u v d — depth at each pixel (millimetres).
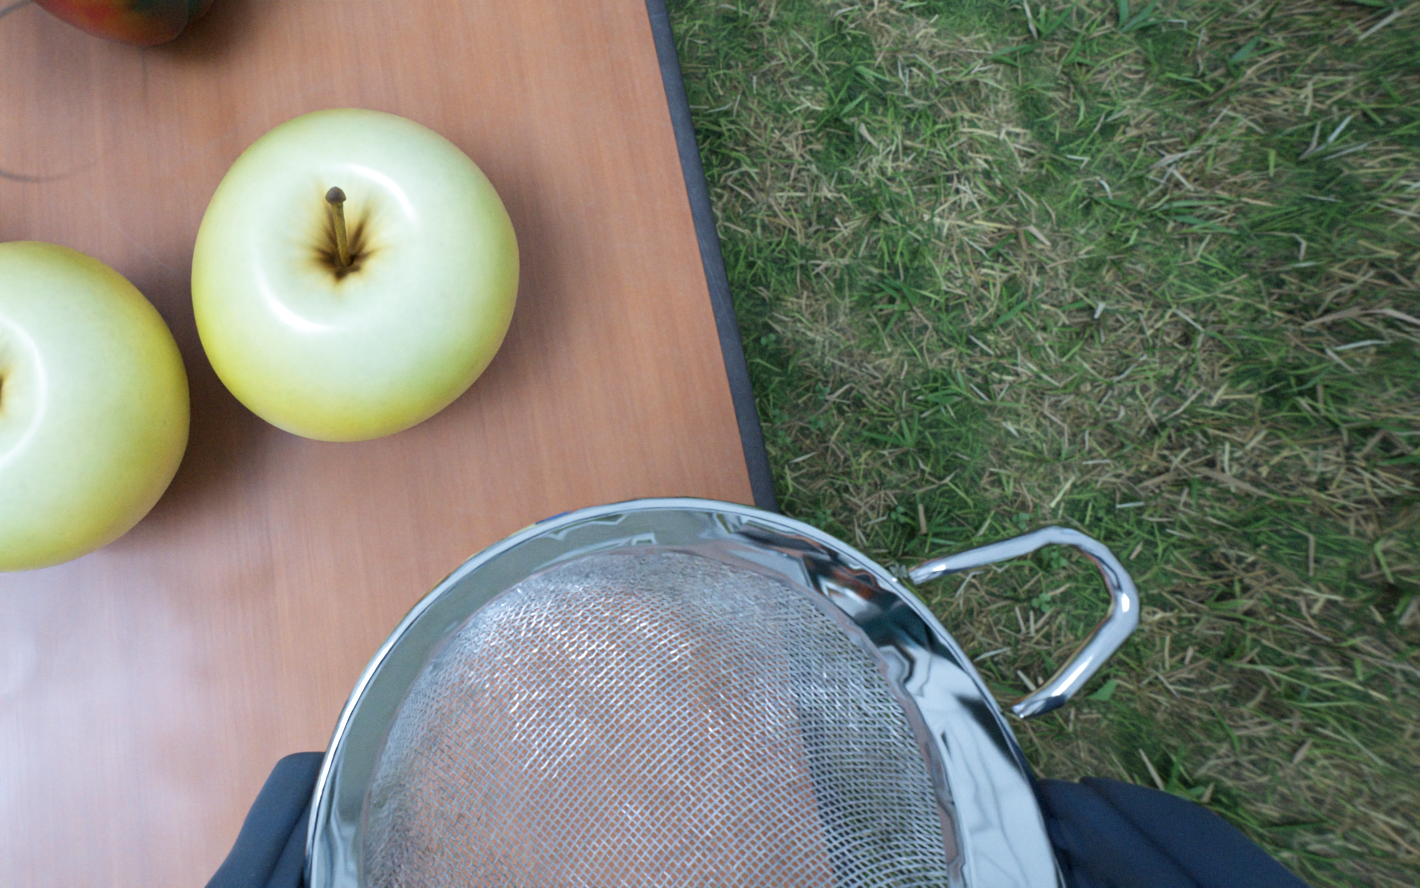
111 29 259
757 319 988
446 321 197
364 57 293
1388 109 977
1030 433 935
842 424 956
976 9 1040
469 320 200
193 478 268
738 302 994
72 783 253
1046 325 957
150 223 288
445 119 285
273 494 265
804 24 1056
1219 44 1005
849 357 970
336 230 196
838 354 972
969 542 908
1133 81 1005
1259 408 924
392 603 255
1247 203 967
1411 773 863
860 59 1040
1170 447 921
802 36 1053
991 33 1032
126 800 251
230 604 260
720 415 258
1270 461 914
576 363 265
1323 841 855
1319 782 863
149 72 299
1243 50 992
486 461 261
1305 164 971
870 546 927
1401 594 888
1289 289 946
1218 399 928
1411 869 852
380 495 262
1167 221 969
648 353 263
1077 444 929
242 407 272
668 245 270
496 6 292
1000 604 893
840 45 1046
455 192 201
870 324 975
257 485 266
